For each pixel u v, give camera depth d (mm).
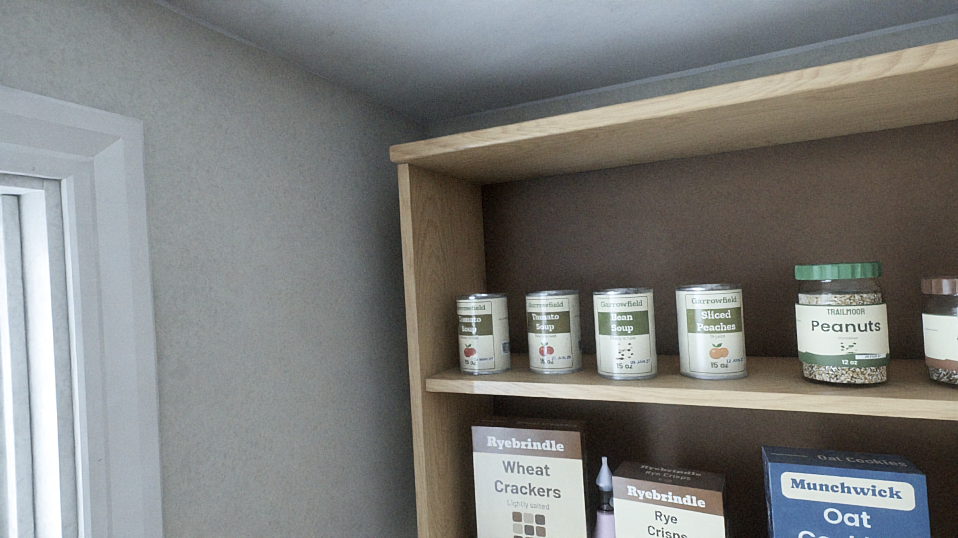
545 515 740
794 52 746
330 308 731
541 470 741
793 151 742
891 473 567
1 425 465
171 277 523
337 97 769
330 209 742
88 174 451
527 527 750
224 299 577
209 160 569
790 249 746
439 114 949
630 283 837
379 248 844
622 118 581
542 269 897
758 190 760
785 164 746
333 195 749
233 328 585
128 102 495
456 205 849
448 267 812
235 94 605
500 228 928
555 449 733
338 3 553
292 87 688
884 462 593
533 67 755
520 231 913
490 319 732
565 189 878
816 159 731
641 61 758
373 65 716
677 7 605
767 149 755
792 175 743
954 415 496
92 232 451
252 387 605
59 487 432
